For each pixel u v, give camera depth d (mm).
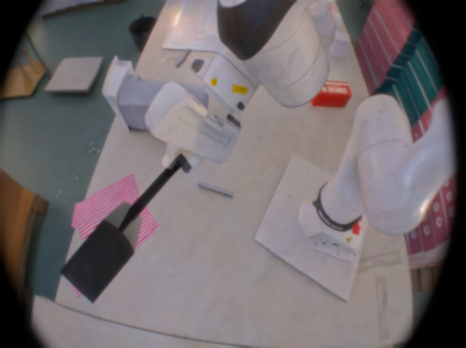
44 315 546
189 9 1206
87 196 715
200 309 576
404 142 324
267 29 192
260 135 824
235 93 325
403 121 346
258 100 902
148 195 411
